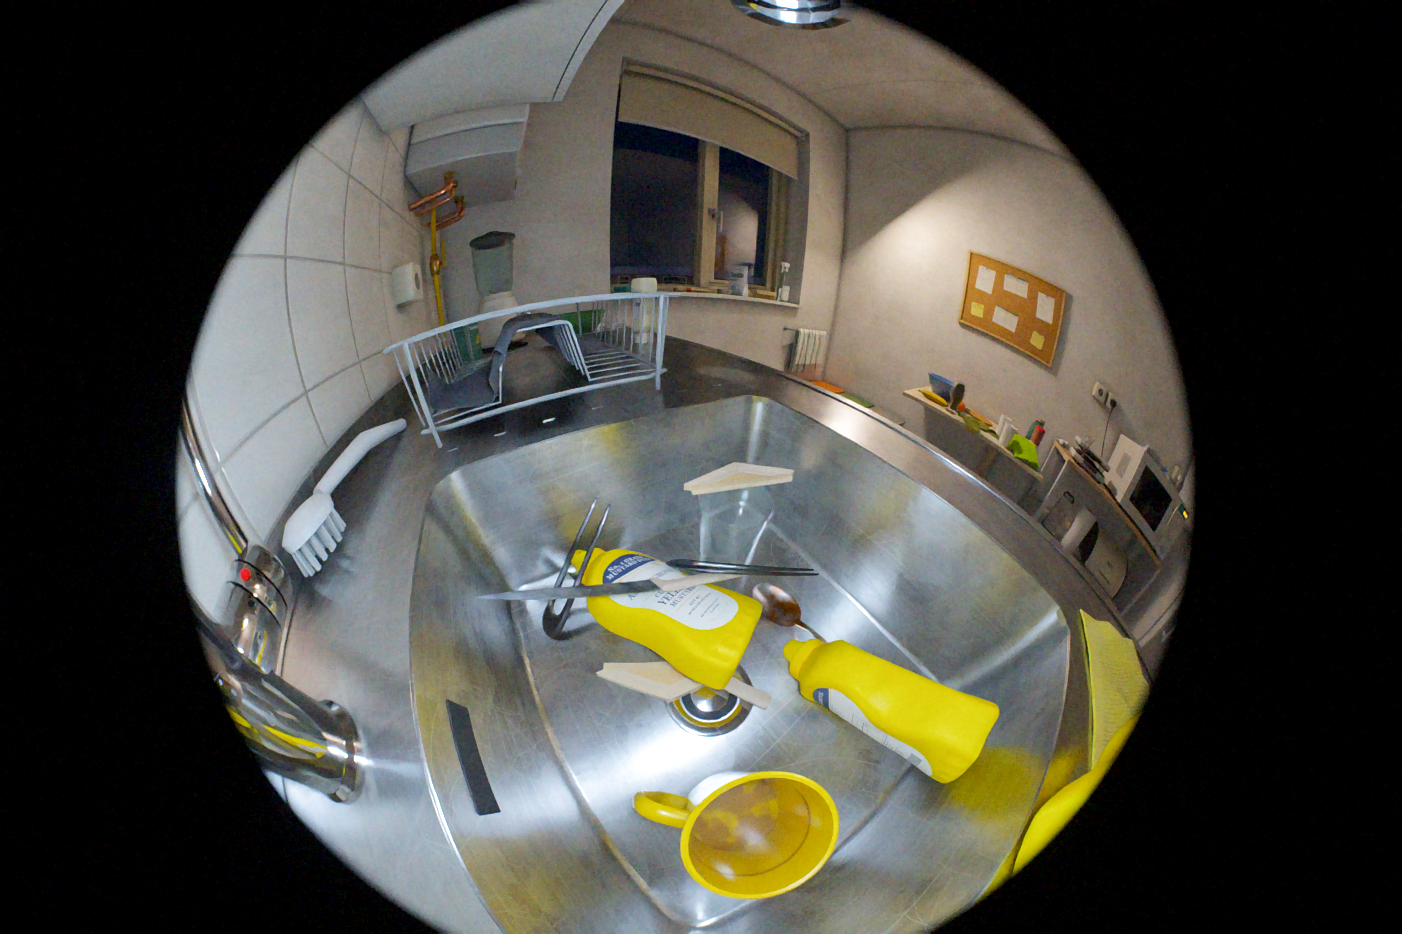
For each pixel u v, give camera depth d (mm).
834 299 1608
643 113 501
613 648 237
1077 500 529
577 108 365
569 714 180
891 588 232
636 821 111
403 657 71
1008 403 866
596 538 257
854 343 1657
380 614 82
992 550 136
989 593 138
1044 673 57
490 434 232
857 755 144
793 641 227
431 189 246
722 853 83
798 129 707
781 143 785
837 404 320
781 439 320
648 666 219
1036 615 93
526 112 180
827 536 296
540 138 412
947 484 192
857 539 261
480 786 56
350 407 182
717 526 371
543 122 361
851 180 993
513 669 181
